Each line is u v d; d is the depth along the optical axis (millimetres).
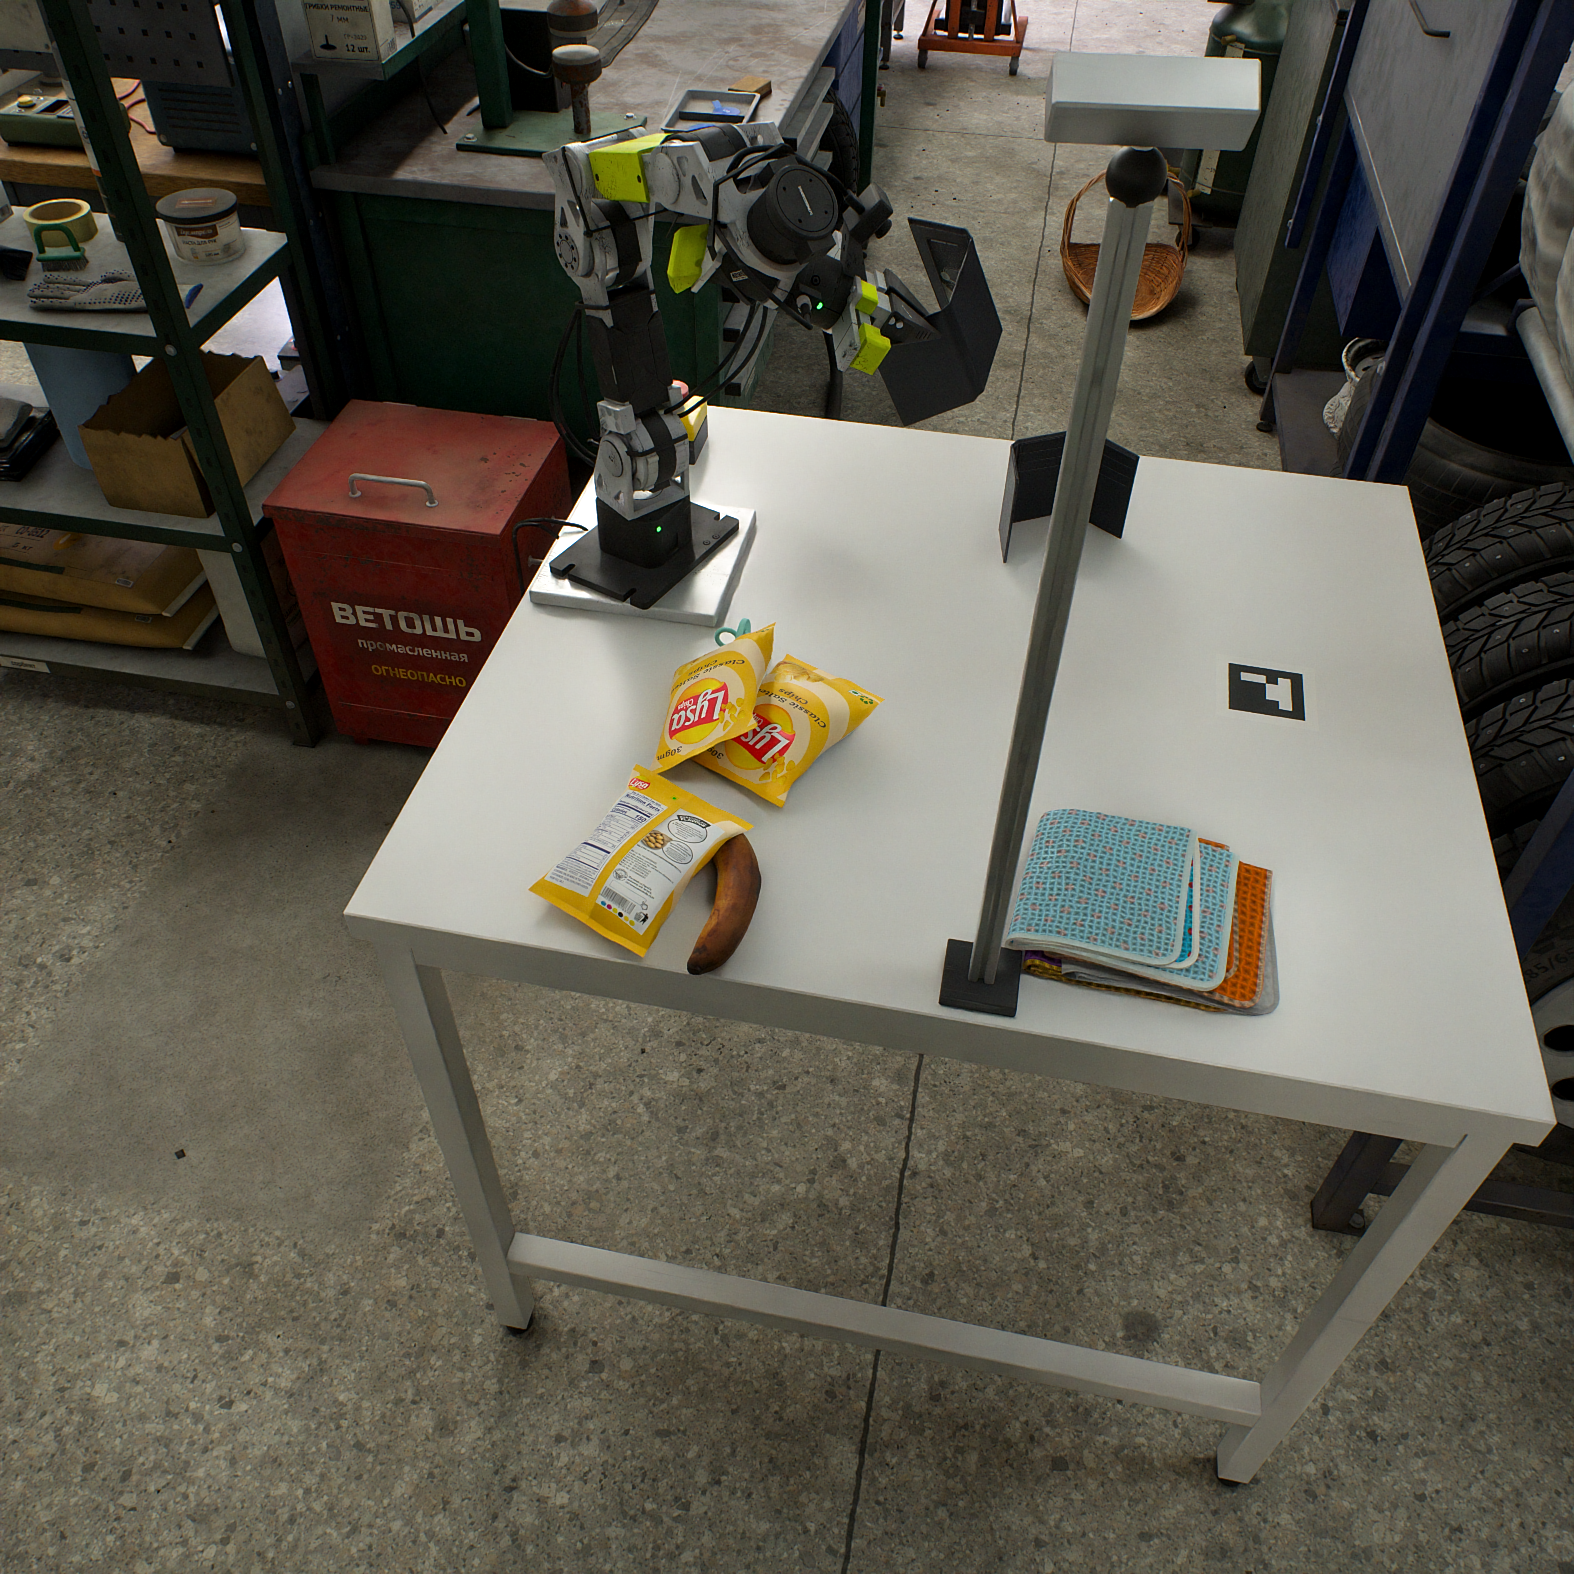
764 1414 1633
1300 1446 1615
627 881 1065
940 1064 1992
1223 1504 1568
